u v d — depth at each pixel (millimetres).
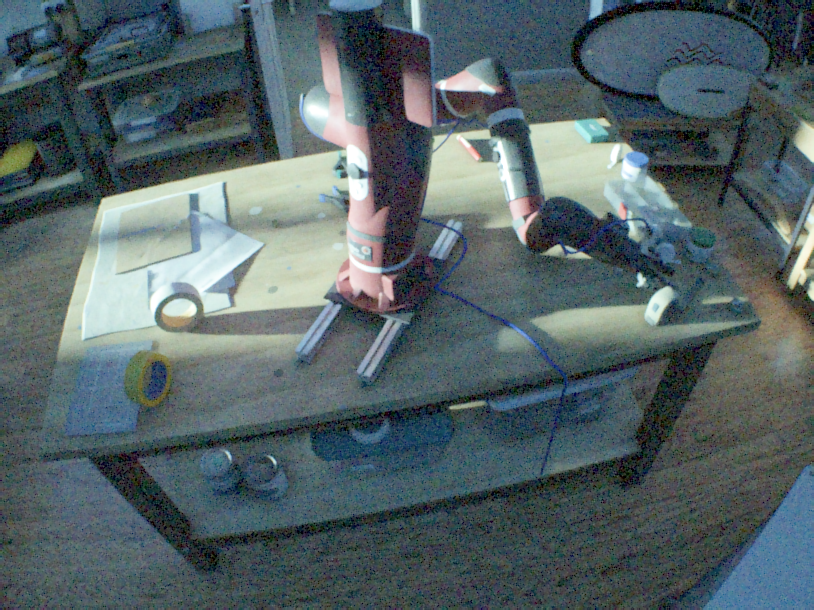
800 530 832
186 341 1240
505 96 1316
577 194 1517
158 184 3239
